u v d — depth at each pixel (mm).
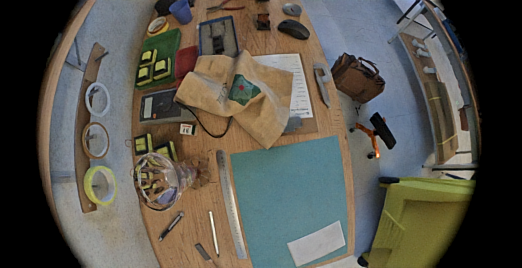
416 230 519
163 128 417
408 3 1236
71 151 180
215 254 363
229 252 364
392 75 1247
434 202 460
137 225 344
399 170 1107
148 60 410
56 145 137
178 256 358
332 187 388
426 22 1187
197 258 359
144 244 337
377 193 1084
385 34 1335
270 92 412
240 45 453
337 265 990
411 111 1189
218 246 367
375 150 1045
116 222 266
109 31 280
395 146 1141
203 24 460
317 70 438
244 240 371
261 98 373
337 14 1358
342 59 988
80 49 186
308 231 371
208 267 355
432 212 449
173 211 382
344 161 400
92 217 193
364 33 1322
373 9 1408
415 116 1181
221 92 391
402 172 1103
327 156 401
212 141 411
